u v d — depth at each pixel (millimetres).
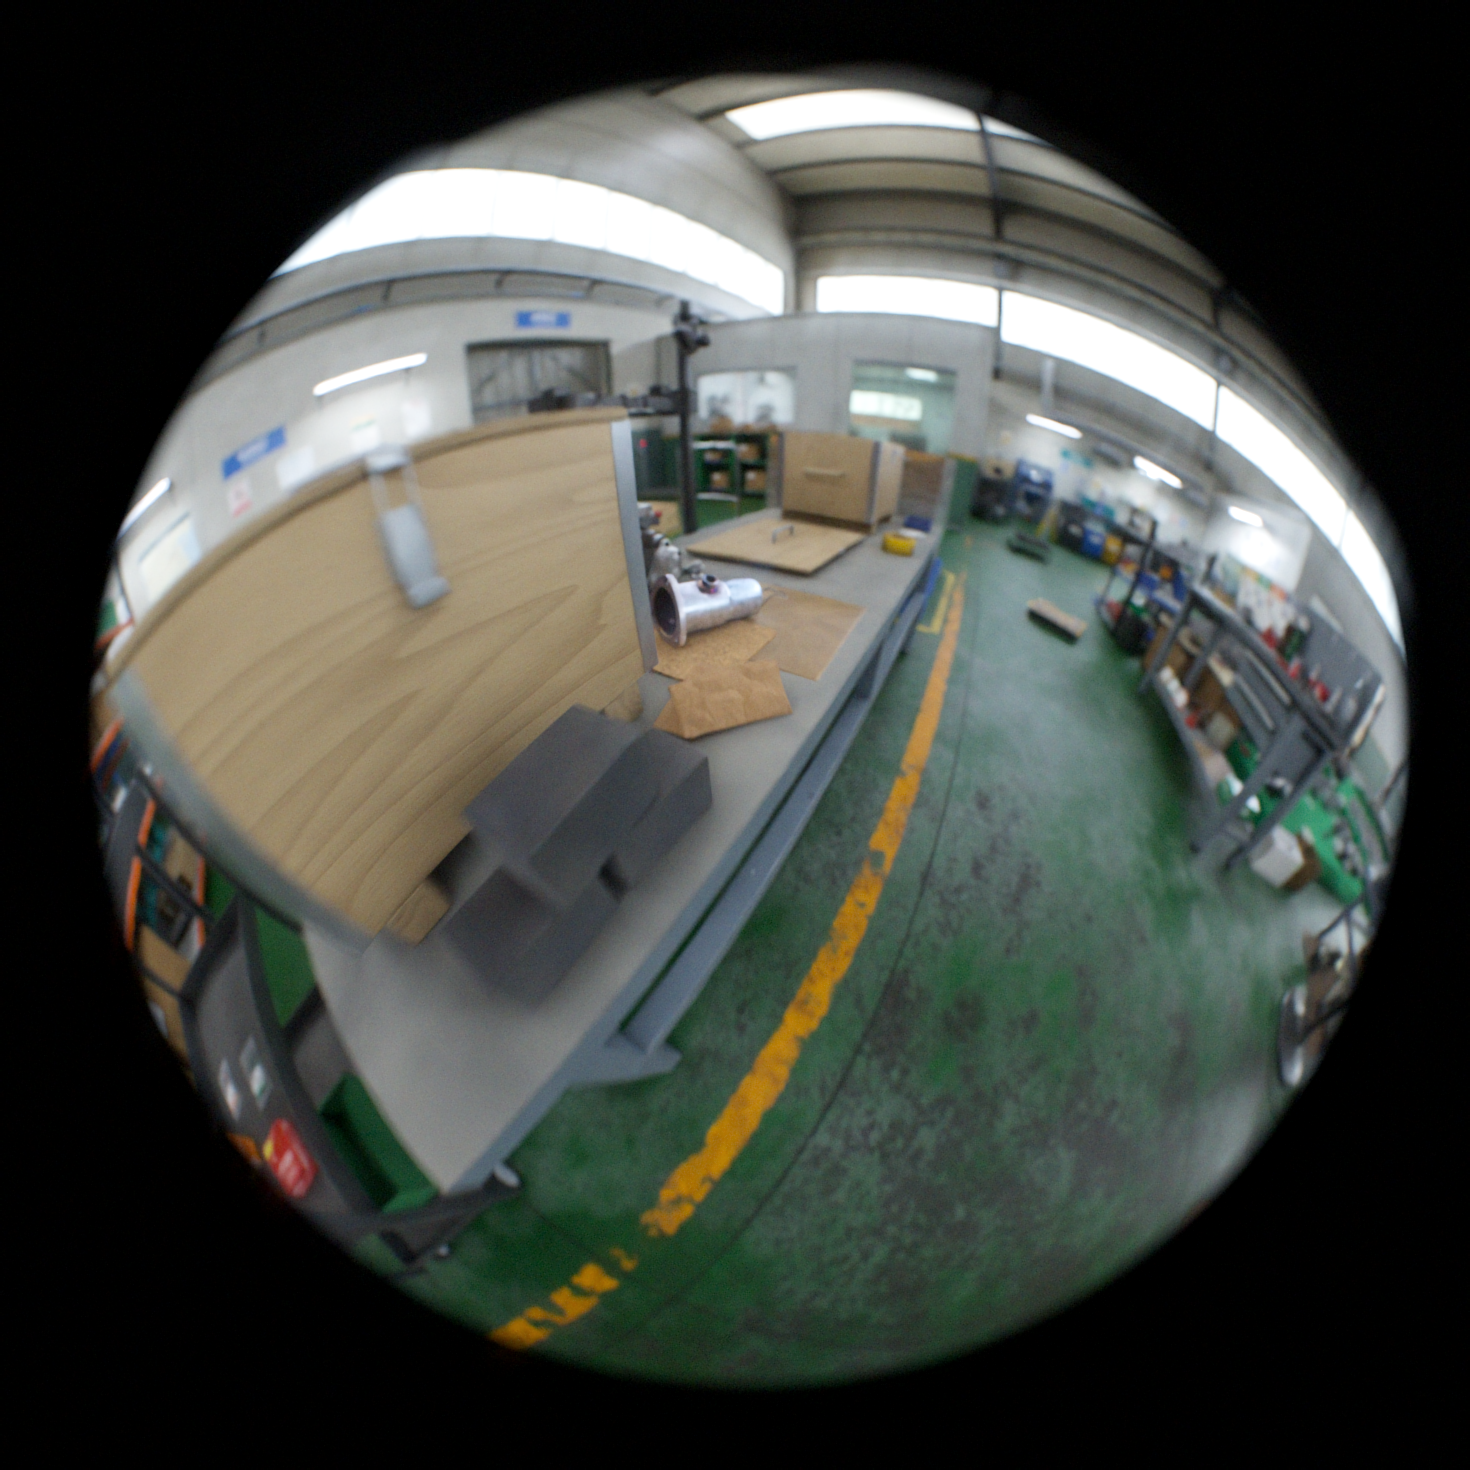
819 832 1037
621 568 359
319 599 123
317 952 194
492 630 255
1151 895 753
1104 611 2385
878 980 732
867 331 3043
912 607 1385
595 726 255
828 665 565
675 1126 495
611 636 384
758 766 417
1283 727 421
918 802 1106
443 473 165
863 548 1063
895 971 744
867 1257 233
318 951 196
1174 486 4069
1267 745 502
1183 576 3667
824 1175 410
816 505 1193
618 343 3716
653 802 294
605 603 359
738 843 363
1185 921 643
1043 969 684
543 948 216
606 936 276
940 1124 461
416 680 207
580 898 241
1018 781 1154
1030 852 946
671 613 624
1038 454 5976
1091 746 1278
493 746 289
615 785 241
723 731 457
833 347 3395
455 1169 100
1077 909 786
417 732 218
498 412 3230
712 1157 447
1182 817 948
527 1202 290
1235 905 588
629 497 326
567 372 3650
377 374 1497
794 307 6102
